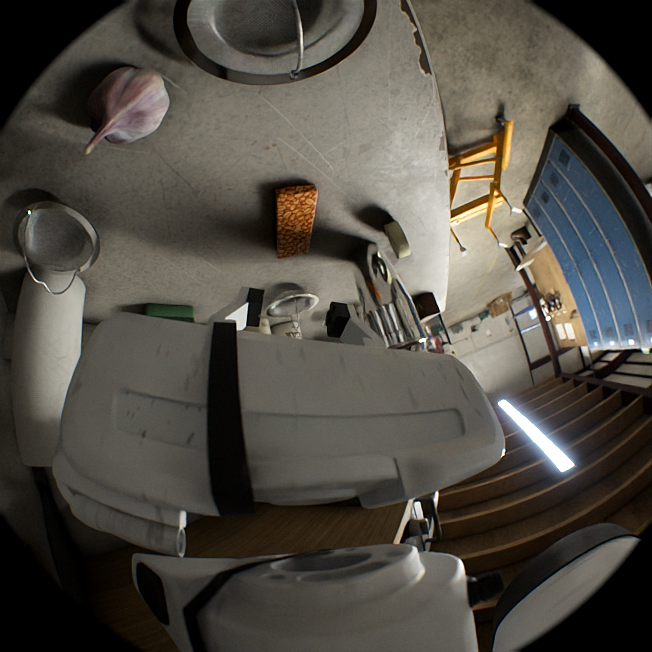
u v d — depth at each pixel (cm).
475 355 1448.5
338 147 17.6
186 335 8.1
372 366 10.2
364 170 21.2
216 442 5.0
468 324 1491.9
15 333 8.4
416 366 11.1
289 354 9.2
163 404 6.1
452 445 7.7
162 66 5.3
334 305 14.6
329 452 6.9
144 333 7.4
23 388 7.7
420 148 18.9
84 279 18.7
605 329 103.4
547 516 65.4
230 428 5.5
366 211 28.3
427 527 28.4
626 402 81.3
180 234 21.5
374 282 33.8
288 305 52.3
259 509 35.6
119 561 10.5
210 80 8.1
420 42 7.1
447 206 30.4
